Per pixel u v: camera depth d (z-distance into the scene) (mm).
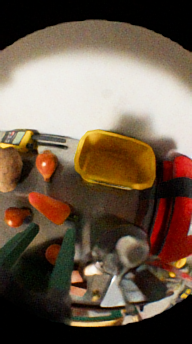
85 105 145
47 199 162
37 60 56
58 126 216
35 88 110
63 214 162
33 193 156
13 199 196
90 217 200
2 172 140
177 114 101
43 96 130
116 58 57
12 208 159
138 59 50
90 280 148
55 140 226
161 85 72
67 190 214
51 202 162
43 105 152
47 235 180
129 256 52
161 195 184
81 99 134
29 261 141
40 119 196
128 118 151
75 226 193
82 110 158
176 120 112
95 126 194
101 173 228
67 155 238
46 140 228
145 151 191
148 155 185
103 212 205
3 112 163
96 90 112
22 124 220
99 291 133
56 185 215
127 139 180
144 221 202
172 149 181
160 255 111
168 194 161
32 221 186
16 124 221
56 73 85
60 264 57
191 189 125
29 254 157
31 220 187
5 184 147
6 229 168
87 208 206
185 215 118
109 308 88
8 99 123
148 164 183
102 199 213
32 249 163
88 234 189
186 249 95
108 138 191
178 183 142
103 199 213
